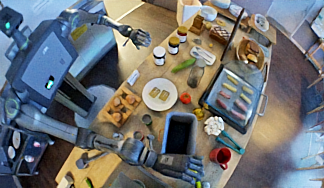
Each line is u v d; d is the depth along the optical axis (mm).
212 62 848
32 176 1031
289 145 1362
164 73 813
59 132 472
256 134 1445
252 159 1326
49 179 1087
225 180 589
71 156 601
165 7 2285
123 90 732
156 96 749
